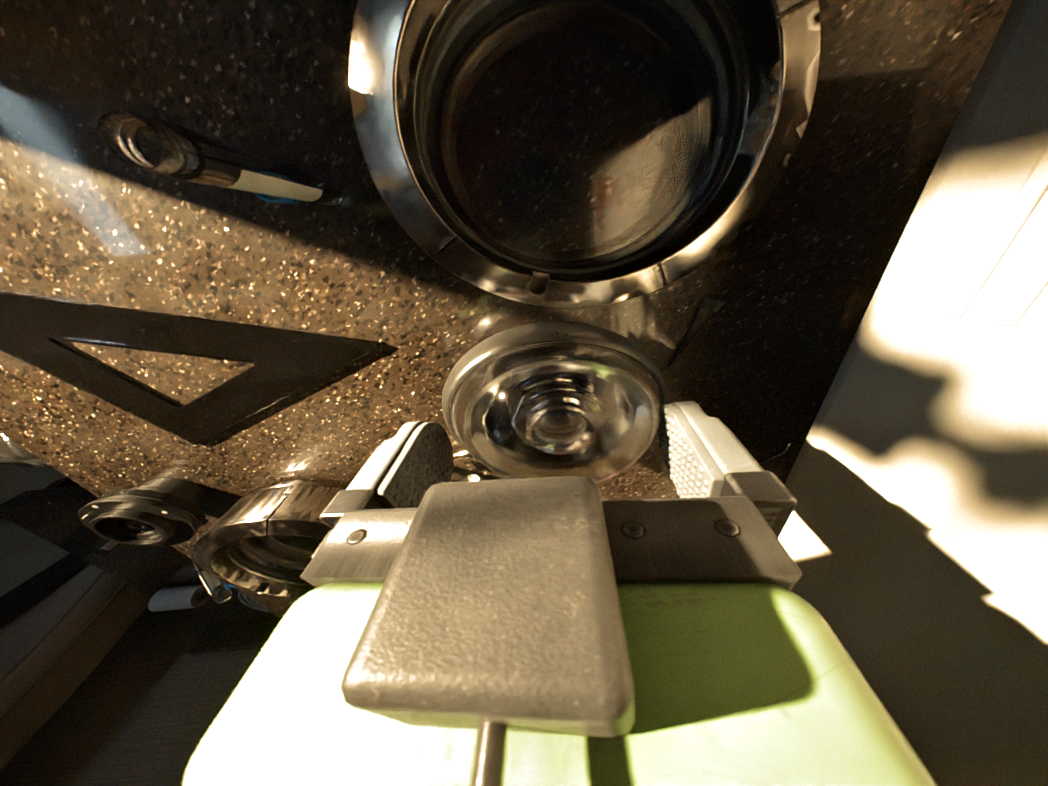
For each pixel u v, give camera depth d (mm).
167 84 114
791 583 59
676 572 60
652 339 183
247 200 135
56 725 609
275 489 222
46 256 143
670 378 199
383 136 93
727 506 71
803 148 135
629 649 50
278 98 118
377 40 83
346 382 189
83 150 123
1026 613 83
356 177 133
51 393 183
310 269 152
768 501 76
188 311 160
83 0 103
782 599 54
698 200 119
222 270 150
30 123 118
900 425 104
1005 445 81
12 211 133
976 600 93
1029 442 77
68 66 111
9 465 766
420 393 196
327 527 203
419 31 85
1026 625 84
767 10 83
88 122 119
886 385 106
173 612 789
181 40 109
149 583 619
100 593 627
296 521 199
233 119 121
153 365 176
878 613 123
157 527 203
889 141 135
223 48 110
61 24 105
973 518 90
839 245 158
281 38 109
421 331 173
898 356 101
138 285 152
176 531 215
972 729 100
